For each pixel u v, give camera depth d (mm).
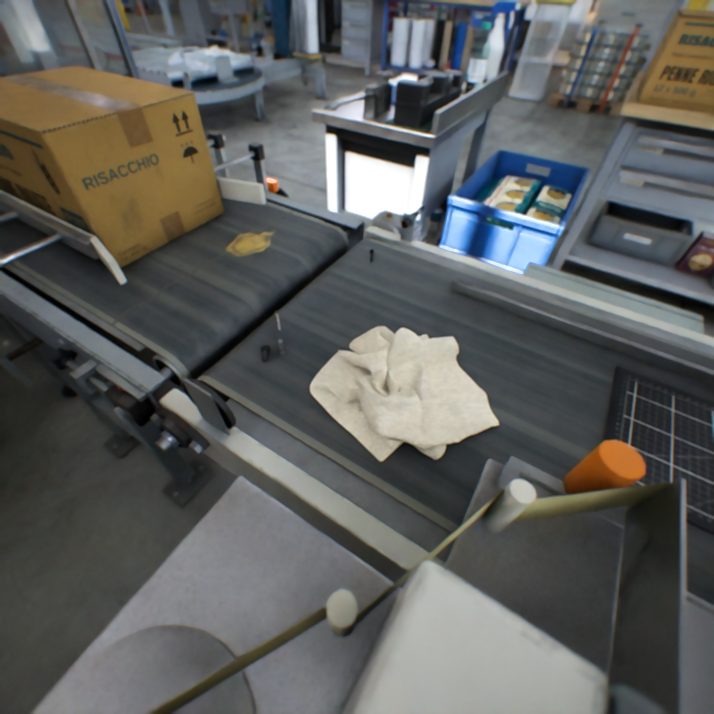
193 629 300
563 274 767
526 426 502
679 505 301
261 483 500
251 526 360
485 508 338
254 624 308
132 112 631
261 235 826
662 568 286
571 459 470
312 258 787
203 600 318
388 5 4736
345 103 1284
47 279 700
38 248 671
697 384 560
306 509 455
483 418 501
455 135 1297
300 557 342
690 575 384
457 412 496
